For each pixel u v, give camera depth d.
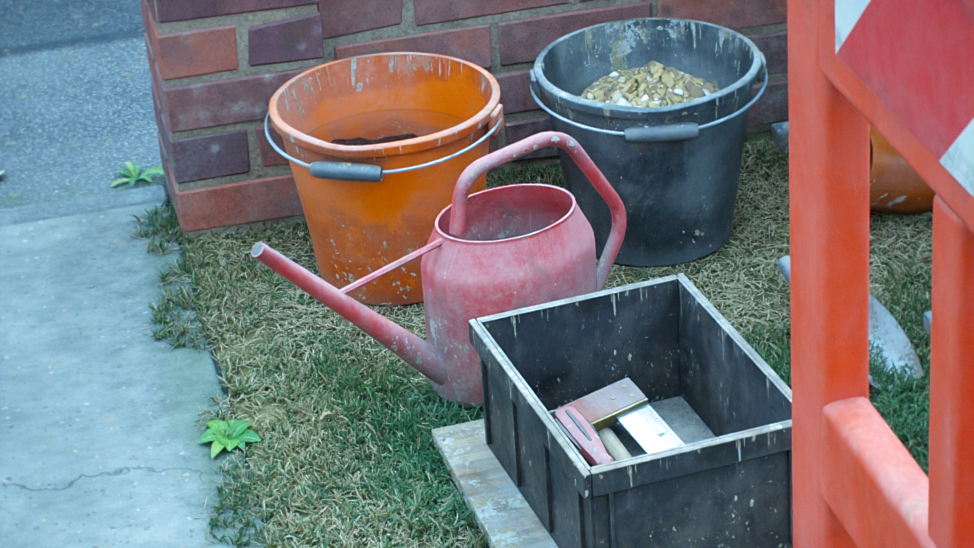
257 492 3.062
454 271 3.142
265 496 3.066
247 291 3.500
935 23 1.795
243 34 3.539
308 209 3.439
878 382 3.212
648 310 3.107
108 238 3.674
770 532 2.867
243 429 3.190
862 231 2.112
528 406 2.881
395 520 3.006
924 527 2.012
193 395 3.287
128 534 3.023
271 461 3.129
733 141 3.461
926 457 3.060
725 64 3.570
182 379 3.323
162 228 3.658
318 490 3.076
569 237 3.175
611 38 3.605
